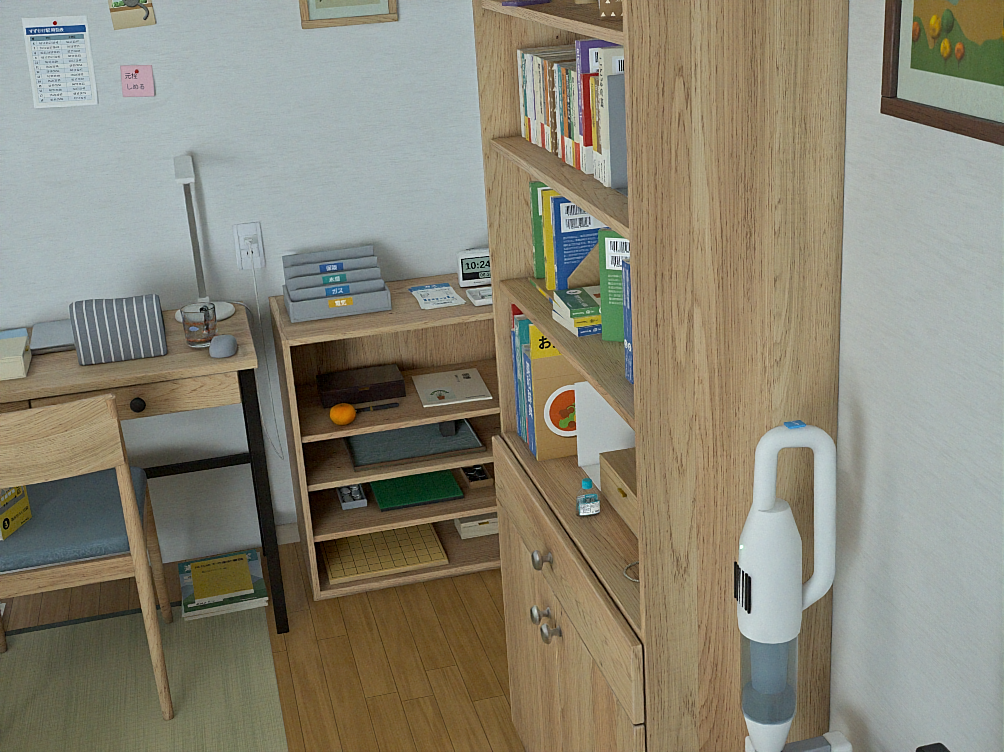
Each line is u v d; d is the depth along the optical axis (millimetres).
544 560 2160
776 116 1586
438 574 3378
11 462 2593
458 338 3593
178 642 3208
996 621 1445
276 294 3445
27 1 3073
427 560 3403
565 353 2019
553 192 2238
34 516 2926
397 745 2762
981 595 1467
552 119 2112
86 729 2886
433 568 3389
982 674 1488
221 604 3321
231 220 3354
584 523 2118
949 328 1453
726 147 1582
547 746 2414
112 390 2911
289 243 3410
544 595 2258
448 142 3430
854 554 1757
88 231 3274
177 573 3546
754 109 1576
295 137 3327
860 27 1547
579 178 1944
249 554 3574
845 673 1837
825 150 1617
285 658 3110
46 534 2836
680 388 1672
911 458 1574
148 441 3485
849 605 1794
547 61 2092
